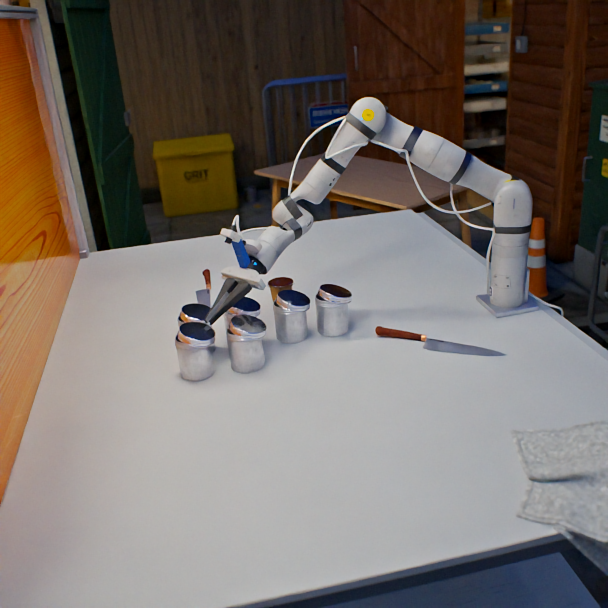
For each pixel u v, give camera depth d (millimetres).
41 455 1288
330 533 1040
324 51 5890
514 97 4285
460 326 1658
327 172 1616
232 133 6041
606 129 3314
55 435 1349
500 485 1110
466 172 1613
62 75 3148
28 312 1556
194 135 5988
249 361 1512
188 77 5775
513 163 4430
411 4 4844
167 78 5746
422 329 1659
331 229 2450
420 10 4870
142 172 6038
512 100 4319
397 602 1597
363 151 5253
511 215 1597
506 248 1638
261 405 1397
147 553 1029
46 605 945
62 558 1030
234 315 1590
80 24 3179
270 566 987
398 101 5128
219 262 2218
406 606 1583
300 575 966
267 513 1093
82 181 3284
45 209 1910
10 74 1711
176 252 2346
